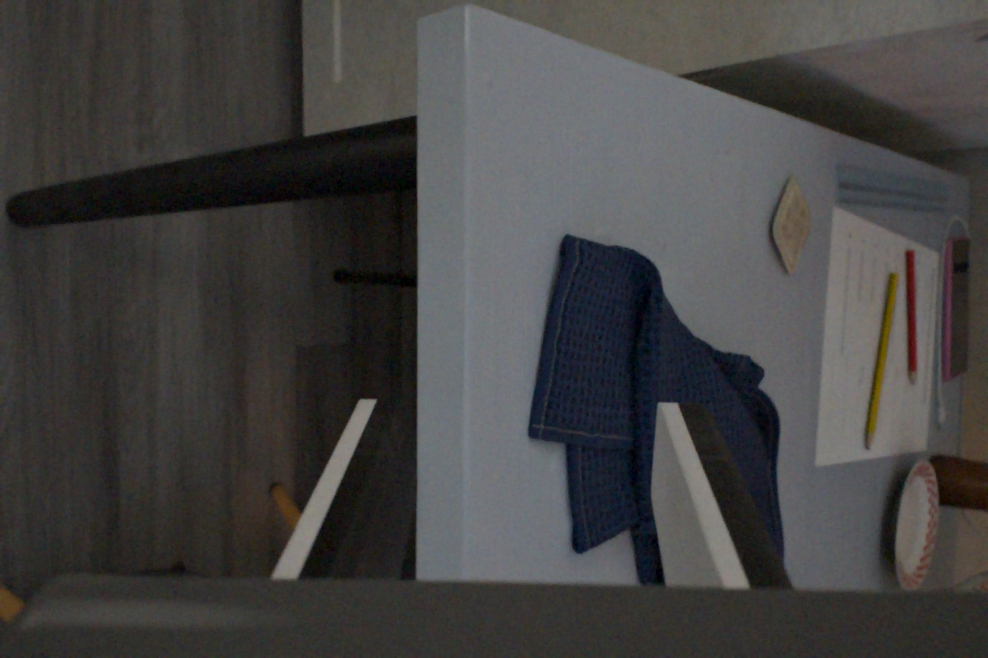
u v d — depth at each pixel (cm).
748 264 55.8
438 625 7.3
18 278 90.2
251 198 55.9
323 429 120.2
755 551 9.9
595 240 43.0
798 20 62.0
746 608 7.4
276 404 114.3
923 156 110.5
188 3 103.0
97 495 97.3
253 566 112.9
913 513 82.0
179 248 103.3
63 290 93.7
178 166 61.6
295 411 116.6
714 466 11.8
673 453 12.4
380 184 46.4
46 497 93.2
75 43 93.4
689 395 46.1
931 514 84.3
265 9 110.8
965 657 6.9
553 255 40.5
